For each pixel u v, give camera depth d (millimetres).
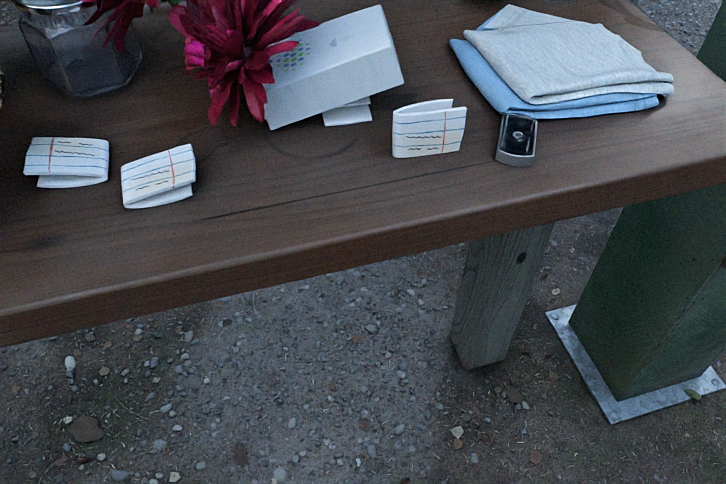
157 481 1195
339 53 426
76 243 379
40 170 398
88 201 404
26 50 524
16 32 544
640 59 509
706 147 452
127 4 414
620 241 1179
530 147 436
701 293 1010
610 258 1224
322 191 414
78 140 425
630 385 1253
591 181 425
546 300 1502
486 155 441
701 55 890
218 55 420
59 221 392
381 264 1569
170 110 471
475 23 565
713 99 492
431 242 416
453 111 415
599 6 591
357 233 390
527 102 458
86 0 410
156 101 478
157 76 501
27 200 404
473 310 1228
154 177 400
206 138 449
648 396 1321
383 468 1219
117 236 384
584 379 1349
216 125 459
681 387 1337
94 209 399
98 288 357
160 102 477
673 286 1058
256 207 403
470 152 443
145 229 388
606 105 475
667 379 1298
